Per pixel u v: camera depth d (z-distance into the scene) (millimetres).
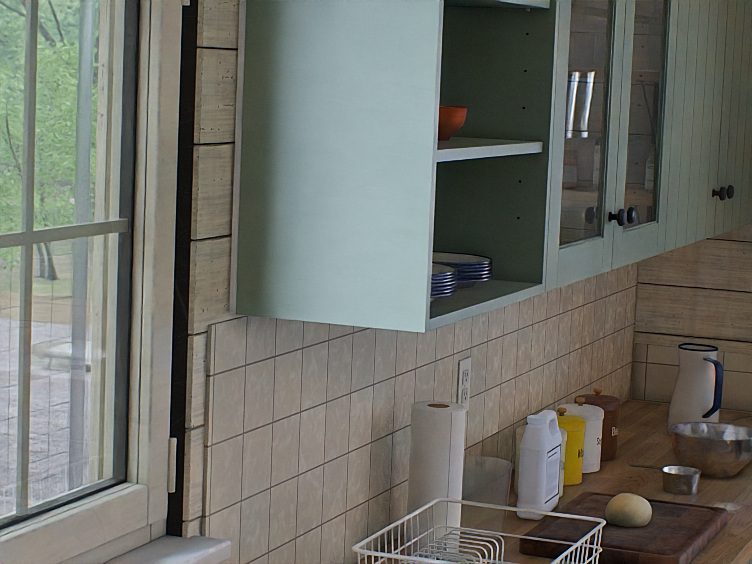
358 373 3351
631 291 5168
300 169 2786
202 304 2778
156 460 2709
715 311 5154
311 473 3190
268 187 2808
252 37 2796
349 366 3309
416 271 2731
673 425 4360
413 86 2707
